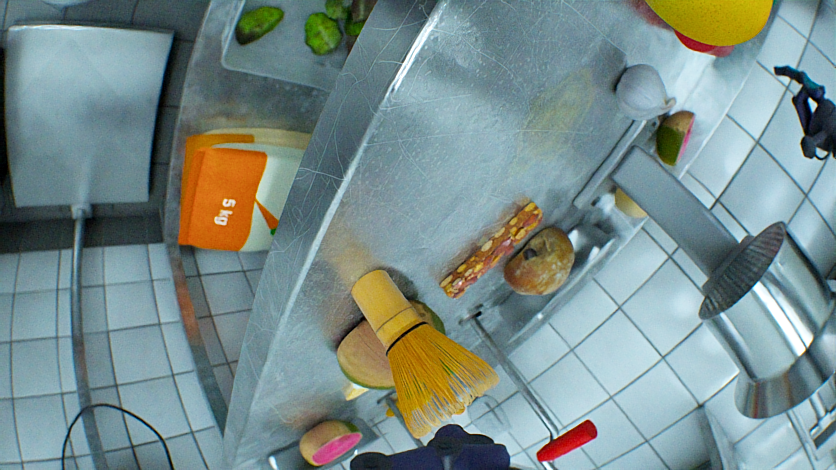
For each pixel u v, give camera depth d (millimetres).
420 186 177
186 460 500
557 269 376
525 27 130
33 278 498
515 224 296
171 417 551
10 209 501
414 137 146
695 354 491
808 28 226
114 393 497
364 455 78
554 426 390
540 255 381
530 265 379
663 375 536
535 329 727
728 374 434
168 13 564
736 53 371
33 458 249
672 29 221
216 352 742
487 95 153
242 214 754
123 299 670
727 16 85
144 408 524
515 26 127
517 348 759
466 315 470
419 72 120
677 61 290
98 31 421
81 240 623
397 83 119
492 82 148
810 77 261
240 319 857
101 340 557
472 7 108
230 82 658
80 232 631
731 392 423
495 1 111
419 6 107
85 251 671
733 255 254
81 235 631
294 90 782
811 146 138
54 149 501
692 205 299
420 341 182
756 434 358
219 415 564
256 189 730
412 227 204
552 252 375
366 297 205
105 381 500
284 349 219
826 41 198
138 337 631
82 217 663
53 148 497
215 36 556
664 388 532
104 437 412
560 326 704
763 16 73
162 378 603
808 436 165
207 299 840
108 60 486
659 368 544
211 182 661
